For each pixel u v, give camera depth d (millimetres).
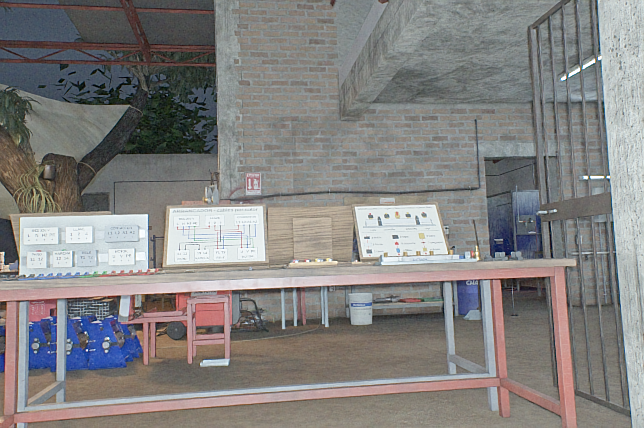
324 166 7966
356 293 7149
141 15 9073
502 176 14332
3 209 10424
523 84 7541
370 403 3188
